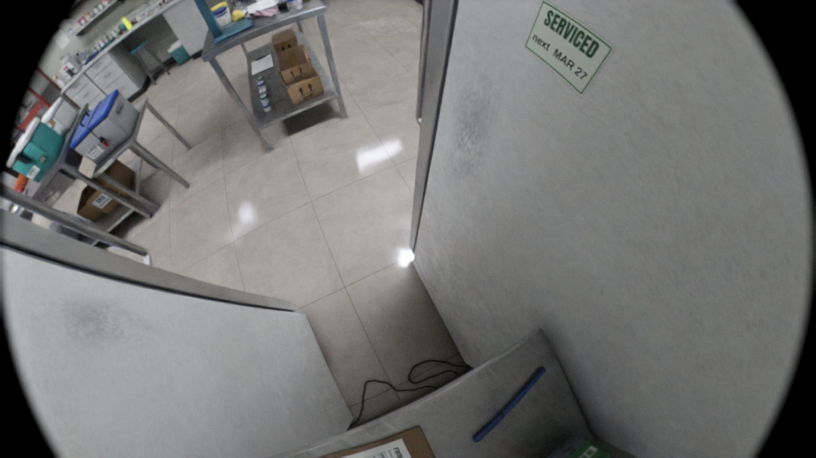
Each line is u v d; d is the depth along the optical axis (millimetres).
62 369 107
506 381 285
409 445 254
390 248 1347
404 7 2463
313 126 1642
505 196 291
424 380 1126
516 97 195
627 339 175
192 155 1577
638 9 65
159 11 1325
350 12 2402
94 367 154
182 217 1388
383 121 1658
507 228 319
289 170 1509
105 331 195
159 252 1295
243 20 844
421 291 1274
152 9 1428
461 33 206
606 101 119
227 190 1459
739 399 62
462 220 451
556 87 150
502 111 222
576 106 143
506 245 341
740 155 53
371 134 1613
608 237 168
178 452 212
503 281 397
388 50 2014
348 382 1112
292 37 1460
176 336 344
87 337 161
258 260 1305
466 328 789
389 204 1434
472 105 262
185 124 1718
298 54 1259
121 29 1277
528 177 236
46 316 108
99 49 1232
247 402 448
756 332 56
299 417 616
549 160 198
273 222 1384
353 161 1534
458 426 266
